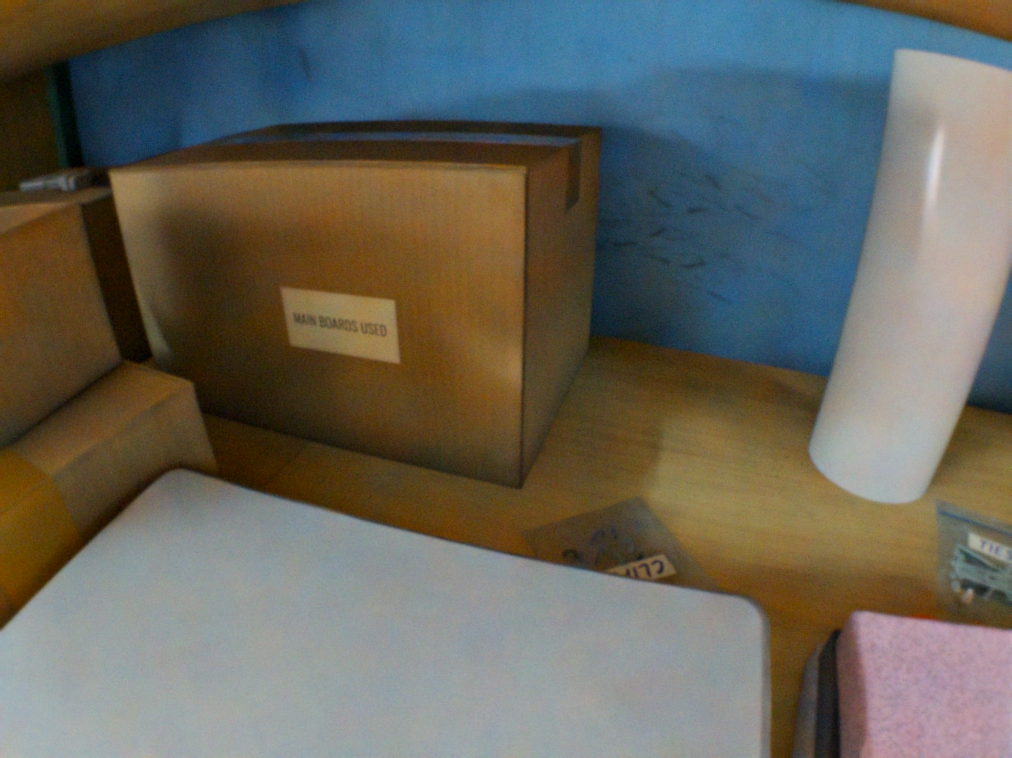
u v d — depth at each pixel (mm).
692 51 549
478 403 435
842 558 390
